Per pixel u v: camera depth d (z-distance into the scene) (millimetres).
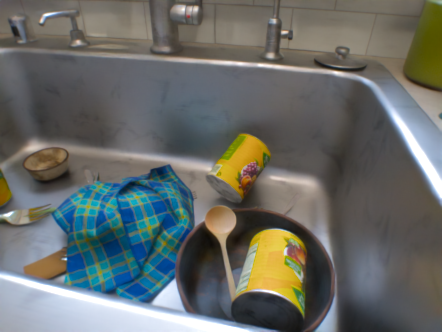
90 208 422
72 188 548
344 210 442
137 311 138
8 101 591
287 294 277
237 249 418
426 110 347
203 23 579
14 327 129
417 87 414
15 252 424
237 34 578
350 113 466
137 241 409
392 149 311
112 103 575
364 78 435
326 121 504
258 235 367
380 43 534
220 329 132
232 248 417
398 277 252
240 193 478
